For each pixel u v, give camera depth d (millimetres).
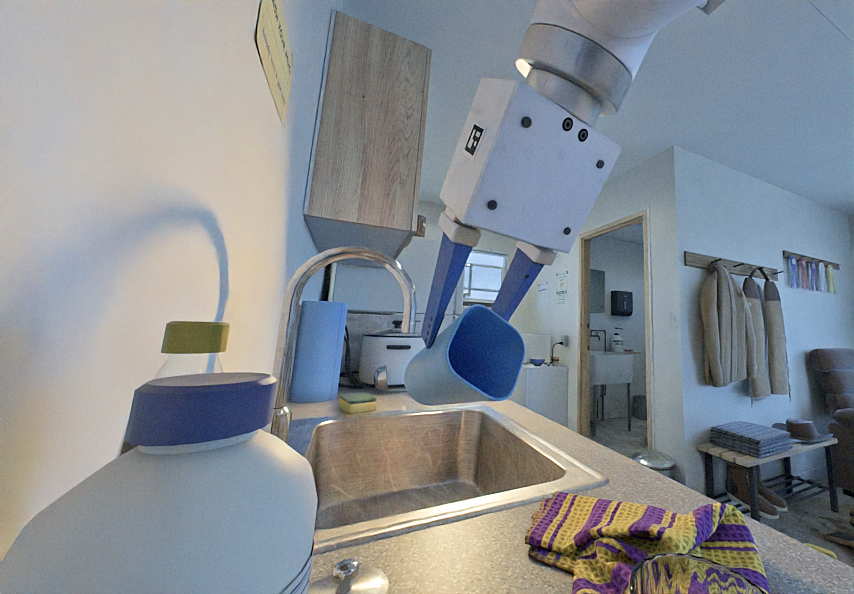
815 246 3165
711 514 341
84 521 92
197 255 386
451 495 782
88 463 253
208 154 385
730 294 2207
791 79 1723
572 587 278
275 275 770
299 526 120
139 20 253
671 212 2317
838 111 1955
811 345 2906
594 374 3683
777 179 2828
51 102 192
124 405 287
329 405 898
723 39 1502
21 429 196
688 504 440
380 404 927
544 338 3411
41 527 92
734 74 1702
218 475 109
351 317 1437
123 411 286
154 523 94
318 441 716
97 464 262
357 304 1906
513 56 1634
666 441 2168
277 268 781
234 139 453
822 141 2259
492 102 207
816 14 1372
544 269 3806
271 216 679
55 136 196
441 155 2610
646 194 2540
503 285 300
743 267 2540
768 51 1558
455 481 850
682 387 2105
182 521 97
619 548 306
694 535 310
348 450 761
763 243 2747
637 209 2608
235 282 518
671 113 2021
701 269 2333
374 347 1171
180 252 349
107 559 87
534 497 437
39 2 179
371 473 773
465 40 1552
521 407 945
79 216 219
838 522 2080
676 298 2211
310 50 869
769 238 2800
